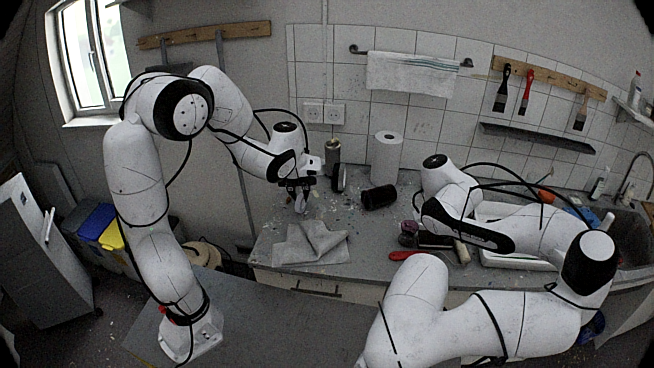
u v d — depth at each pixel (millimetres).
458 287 824
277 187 1510
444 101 1090
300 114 1232
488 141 1156
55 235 1295
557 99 963
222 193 1603
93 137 1506
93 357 1252
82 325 1413
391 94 1114
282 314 822
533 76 894
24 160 1866
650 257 848
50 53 1151
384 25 956
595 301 305
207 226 1813
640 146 929
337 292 911
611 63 774
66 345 1245
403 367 373
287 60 1092
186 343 671
